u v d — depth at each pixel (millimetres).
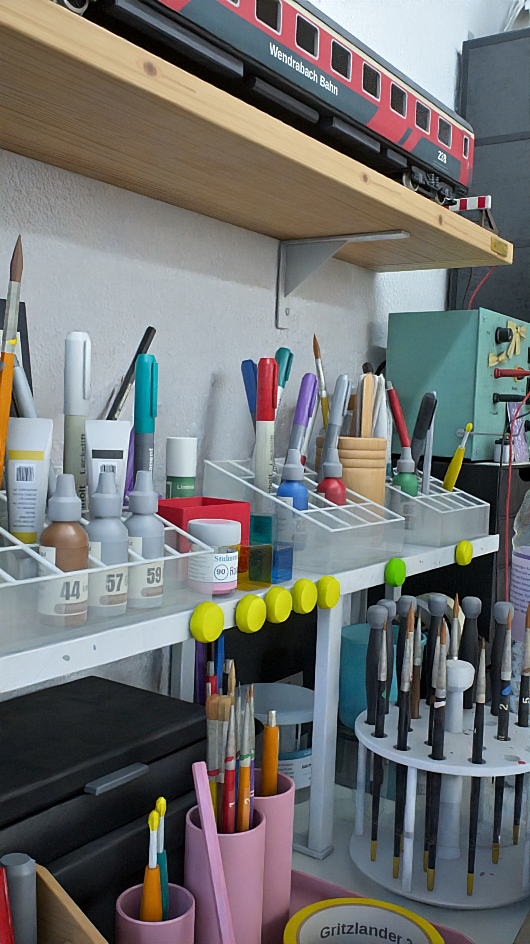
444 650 602
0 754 509
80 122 540
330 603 631
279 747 781
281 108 654
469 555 840
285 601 581
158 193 709
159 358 752
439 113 796
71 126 548
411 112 751
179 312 769
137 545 503
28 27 416
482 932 592
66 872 488
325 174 639
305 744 919
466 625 711
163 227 745
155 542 506
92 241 681
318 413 969
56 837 490
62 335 662
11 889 412
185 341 778
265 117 574
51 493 509
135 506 507
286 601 582
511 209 1153
